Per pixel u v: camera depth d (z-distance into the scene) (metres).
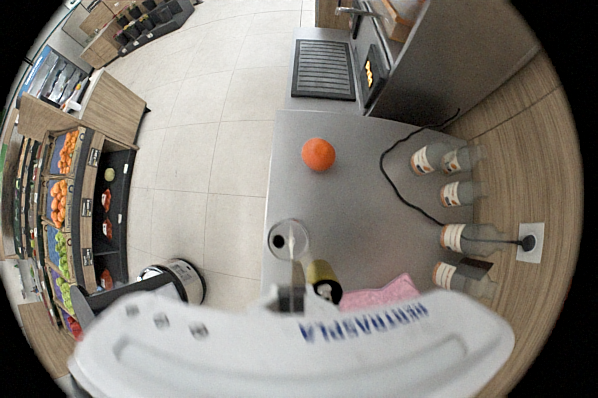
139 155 1.458
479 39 0.103
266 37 1.480
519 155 0.163
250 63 1.446
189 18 1.725
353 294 0.357
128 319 0.053
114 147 1.254
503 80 0.140
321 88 0.570
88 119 0.766
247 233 1.281
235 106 1.400
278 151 0.408
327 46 0.591
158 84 1.553
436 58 0.215
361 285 0.361
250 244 1.272
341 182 0.389
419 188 0.371
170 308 0.072
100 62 1.688
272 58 1.432
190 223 1.328
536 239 0.102
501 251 0.213
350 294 0.358
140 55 1.736
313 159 0.339
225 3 1.690
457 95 0.288
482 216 0.305
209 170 1.358
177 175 1.383
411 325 0.056
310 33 0.626
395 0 0.241
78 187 0.776
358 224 0.377
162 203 1.372
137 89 1.601
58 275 0.573
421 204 0.366
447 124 0.431
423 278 0.346
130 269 1.346
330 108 0.576
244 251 1.270
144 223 1.373
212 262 1.281
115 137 1.120
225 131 1.381
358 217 0.378
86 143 0.801
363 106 0.528
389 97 0.401
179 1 1.331
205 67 1.498
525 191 0.151
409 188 0.373
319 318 0.074
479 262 0.265
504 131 0.203
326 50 0.589
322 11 0.562
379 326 0.062
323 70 0.578
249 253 1.266
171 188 1.376
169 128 1.448
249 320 0.072
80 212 0.801
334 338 0.059
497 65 0.121
